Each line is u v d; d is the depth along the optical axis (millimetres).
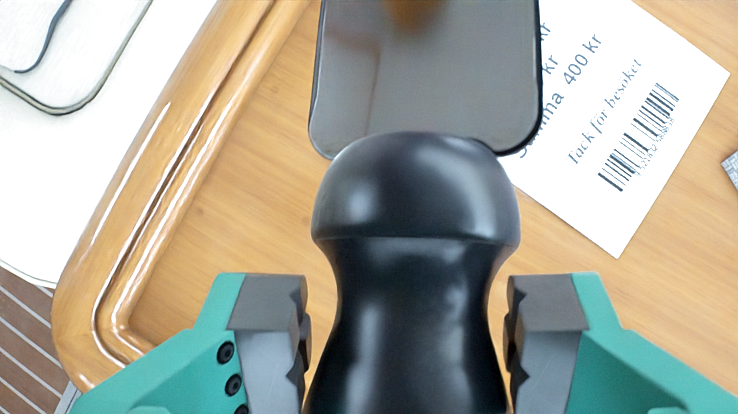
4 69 586
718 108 276
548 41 283
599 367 85
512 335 103
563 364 91
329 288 275
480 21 111
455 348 94
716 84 277
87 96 579
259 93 287
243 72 276
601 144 276
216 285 99
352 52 119
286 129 284
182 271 278
